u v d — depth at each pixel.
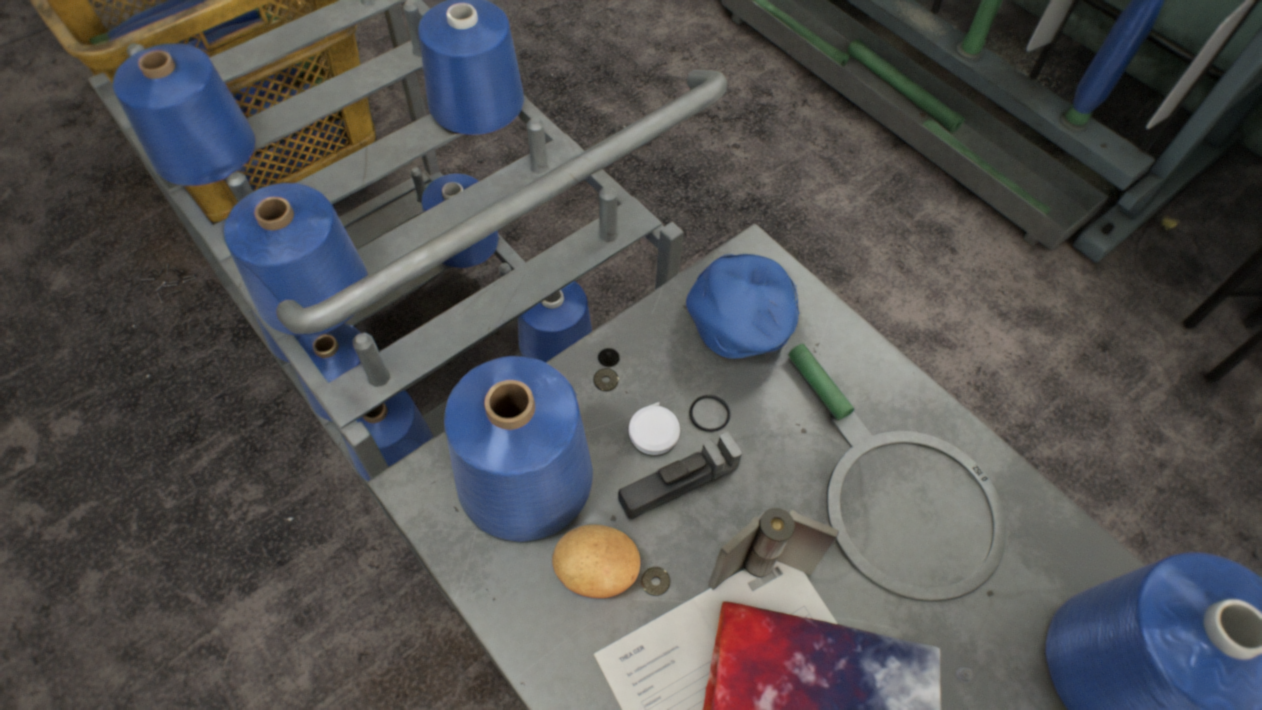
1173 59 2.265
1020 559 0.822
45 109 2.215
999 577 0.813
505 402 0.747
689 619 0.785
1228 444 1.787
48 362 1.827
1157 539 1.676
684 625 0.782
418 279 1.762
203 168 1.192
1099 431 1.796
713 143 2.205
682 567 0.811
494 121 1.266
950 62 2.055
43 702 1.478
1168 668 0.628
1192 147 1.825
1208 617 0.634
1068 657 0.730
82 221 2.027
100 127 2.186
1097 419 1.811
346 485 1.697
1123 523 1.691
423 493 0.844
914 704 0.740
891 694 0.746
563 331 1.535
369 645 1.539
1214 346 1.914
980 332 1.919
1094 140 1.904
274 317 1.061
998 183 2.020
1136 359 1.891
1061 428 1.798
